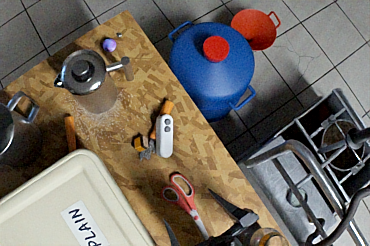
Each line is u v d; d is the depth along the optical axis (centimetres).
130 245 61.5
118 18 95.8
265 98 166.4
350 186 134.7
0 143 86.4
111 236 61.9
